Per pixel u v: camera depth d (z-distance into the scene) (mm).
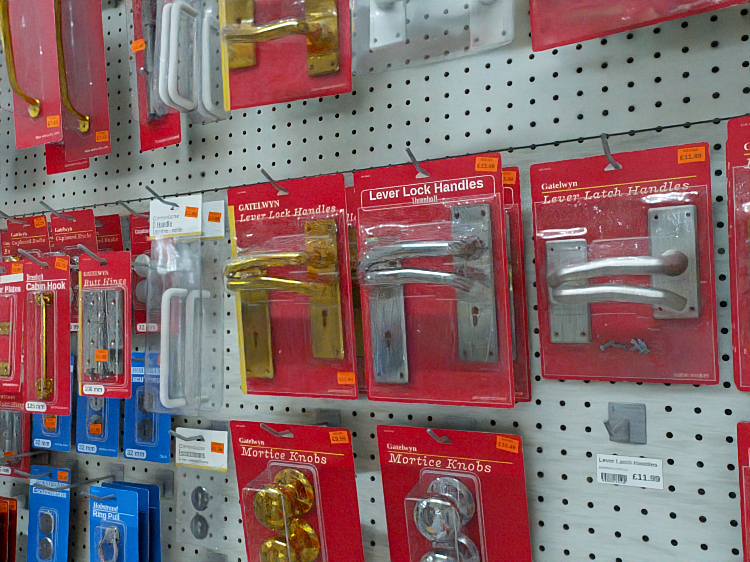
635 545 637
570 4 603
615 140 667
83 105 866
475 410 720
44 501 995
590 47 685
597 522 654
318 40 708
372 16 691
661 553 626
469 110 745
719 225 619
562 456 674
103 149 852
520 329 686
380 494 769
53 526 979
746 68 617
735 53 622
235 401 879
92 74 857
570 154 688
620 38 671
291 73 748
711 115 628
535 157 705
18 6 816
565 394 676
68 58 876
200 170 934
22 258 984
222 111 828
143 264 841
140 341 970
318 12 717
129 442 919
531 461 688
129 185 1001
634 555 637
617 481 647
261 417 857
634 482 640
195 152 940
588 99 683
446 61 762
